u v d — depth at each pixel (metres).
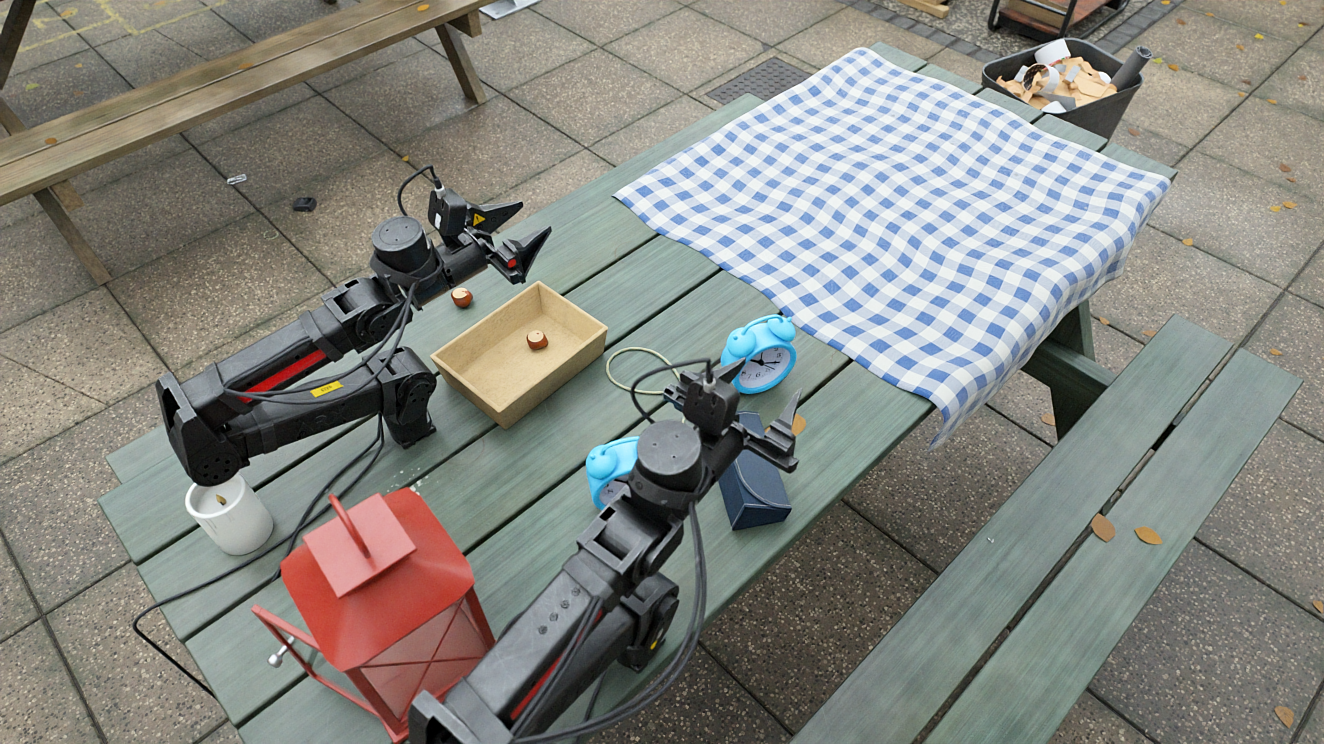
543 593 0.775
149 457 1.569
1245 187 2.764
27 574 1.905
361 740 0.944
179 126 2.312
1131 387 1.647
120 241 2.662
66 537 1.966
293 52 2.544
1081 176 1.601
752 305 1.387
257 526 1.085
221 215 2.741
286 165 2.917
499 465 1.186
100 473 2.083
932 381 1.265
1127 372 1.672
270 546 1.106
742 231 1.509
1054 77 2.259
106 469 2.091
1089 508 1.470
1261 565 1.878
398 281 1.012
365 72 3.316
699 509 1.134
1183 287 2.461
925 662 1.296
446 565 0.833
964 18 3.537
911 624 1.336
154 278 2.548
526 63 3.344
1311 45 3.354
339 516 0.801
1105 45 3.376
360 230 2.682
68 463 2.104
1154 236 2.610
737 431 0.872
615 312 1.381
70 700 1.717
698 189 1.590
